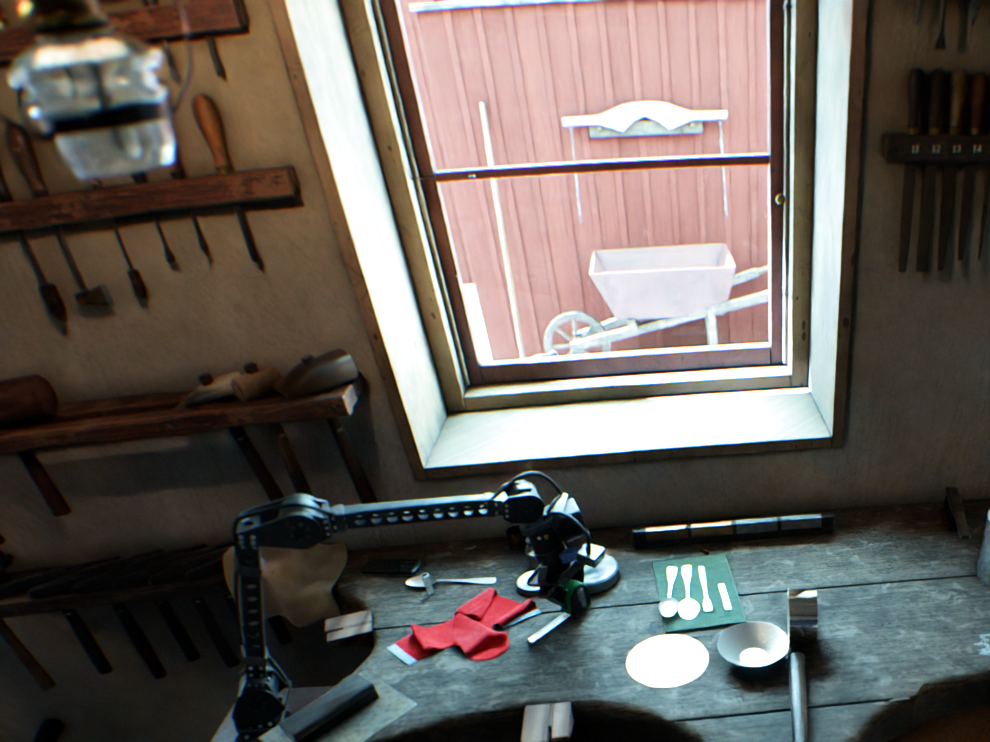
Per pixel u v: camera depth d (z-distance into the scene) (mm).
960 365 1760
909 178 1453
